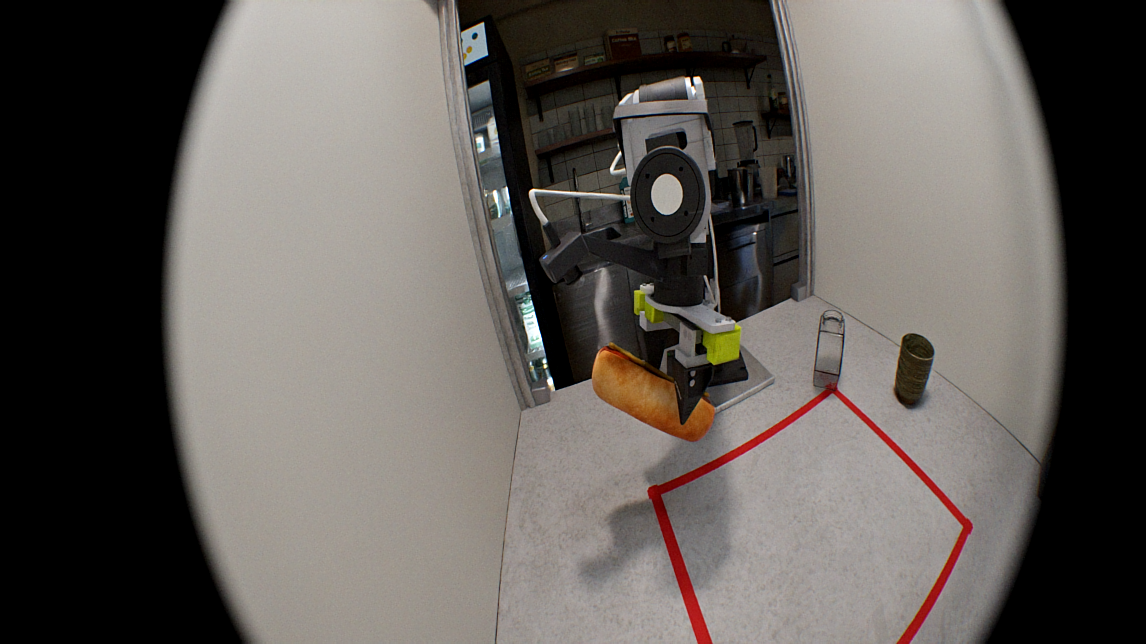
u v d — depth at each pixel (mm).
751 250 1494
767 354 597
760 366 552
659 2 1552
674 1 1561
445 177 430
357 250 191
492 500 378
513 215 1191
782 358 568
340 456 128
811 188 649
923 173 291
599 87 1663
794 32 522
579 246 222
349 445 142
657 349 339
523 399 650
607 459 483
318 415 116
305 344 114
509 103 1210
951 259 256
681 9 1585
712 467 410
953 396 247
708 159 215
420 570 174
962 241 221
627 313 1469
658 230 200
